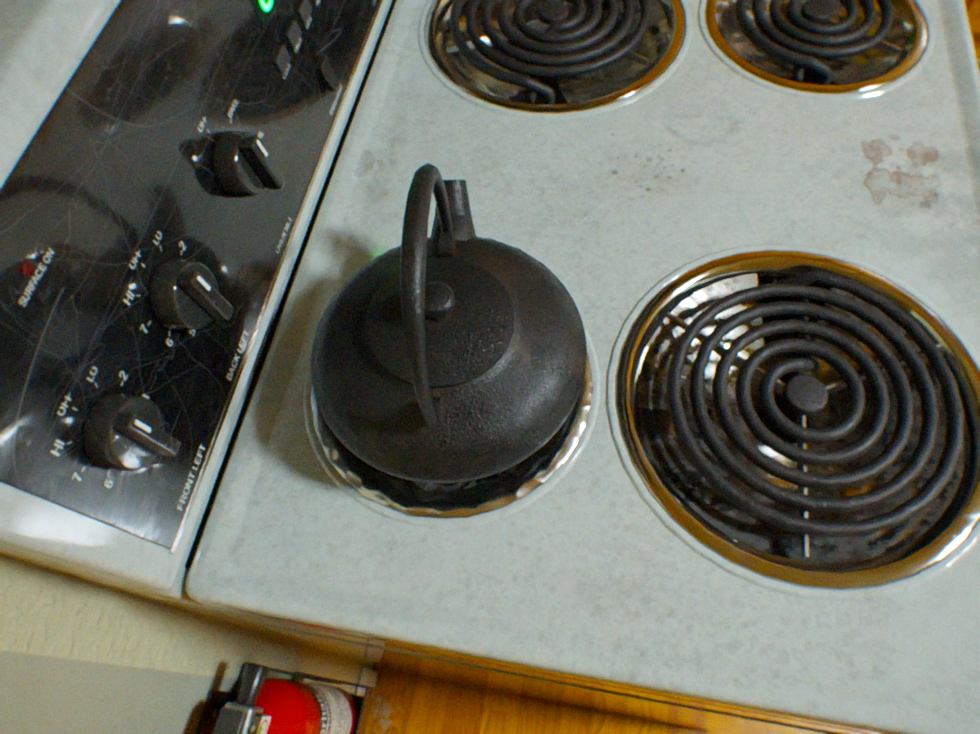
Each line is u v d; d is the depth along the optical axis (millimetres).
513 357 399
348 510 445
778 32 598
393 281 420
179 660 585
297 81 483
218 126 405
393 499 443
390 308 408
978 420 440
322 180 566
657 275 509
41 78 296
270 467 463
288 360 498
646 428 462
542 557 423
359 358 408
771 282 521
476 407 390
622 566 417
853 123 563
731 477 464
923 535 415
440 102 608
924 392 440
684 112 582
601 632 401
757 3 617
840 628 392
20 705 409
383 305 411
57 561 336
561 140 577
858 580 401
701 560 415
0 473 285
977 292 484
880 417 433
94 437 323
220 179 406
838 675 381
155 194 360
